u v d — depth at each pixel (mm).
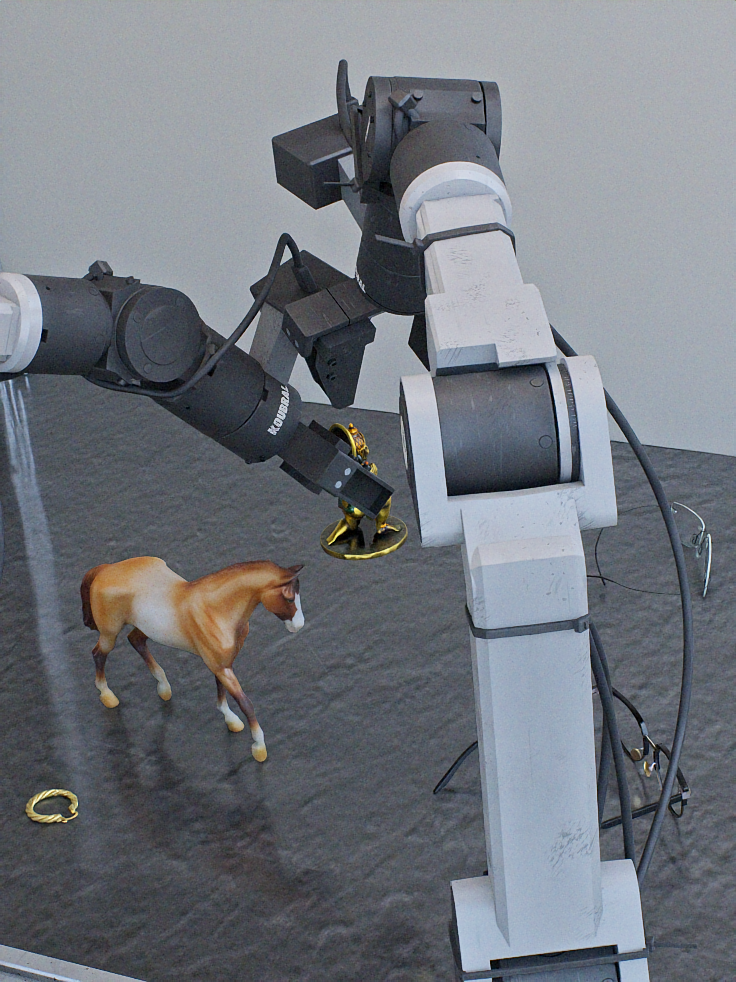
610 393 1984
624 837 1126
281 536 1900
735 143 1825
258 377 1400
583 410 1013
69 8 2039
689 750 1574
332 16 1928
